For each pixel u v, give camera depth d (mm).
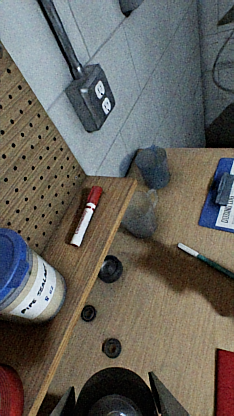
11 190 371
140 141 817
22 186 388
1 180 354
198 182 618
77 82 475
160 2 824
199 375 382
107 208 450
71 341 488
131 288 510
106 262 528
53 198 453
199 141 1694
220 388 361
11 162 365
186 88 1237
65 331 335
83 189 509
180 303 457
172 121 1099
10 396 286
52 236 457
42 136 412
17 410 285
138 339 445
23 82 366
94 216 449
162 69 914
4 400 286
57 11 434
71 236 439
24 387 309
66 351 479
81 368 450
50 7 393
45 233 446
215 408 352
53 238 453
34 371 317
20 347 344
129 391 151
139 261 542
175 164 687
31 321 325
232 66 1406
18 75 357
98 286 541
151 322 455
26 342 346
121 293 511
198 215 559
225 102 1599
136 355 431
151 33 791
